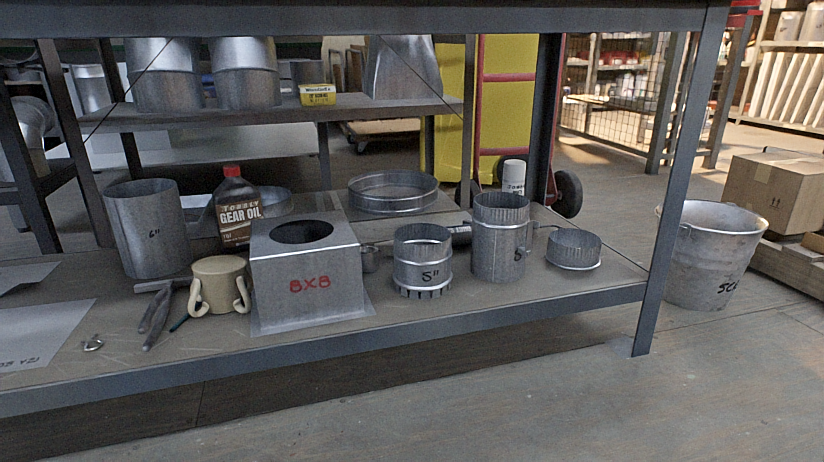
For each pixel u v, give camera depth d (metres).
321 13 0.650
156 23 0.602
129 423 0.939
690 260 1.240
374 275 1.078
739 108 3.846
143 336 0.866
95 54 1.720
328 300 0.902
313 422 0.936
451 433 0.907
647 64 4.548
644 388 1.016
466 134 1.560
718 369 1.071
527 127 2.201
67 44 1.301
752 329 1.214
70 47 1.317
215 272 0.883
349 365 1.097
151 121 1.290
